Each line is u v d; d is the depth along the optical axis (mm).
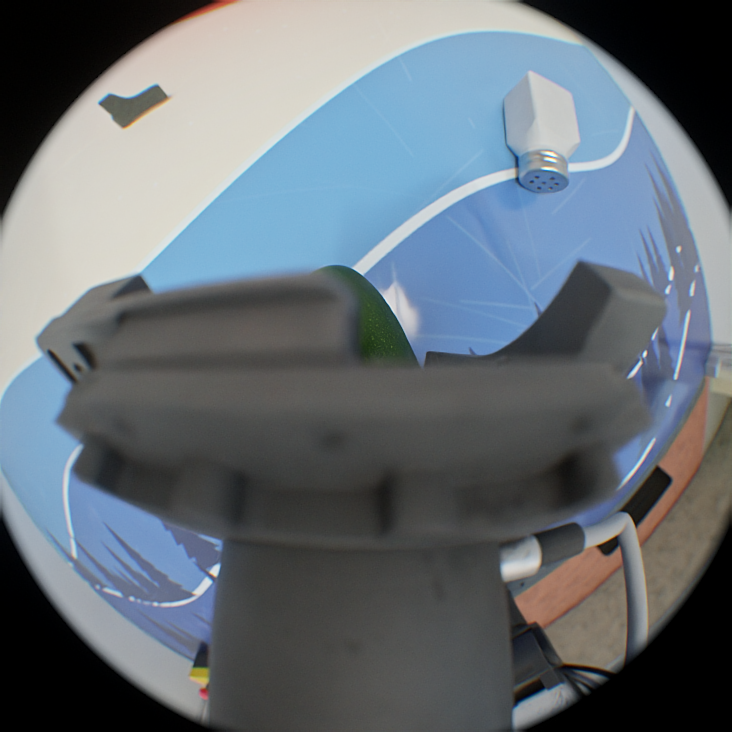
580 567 1351
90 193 126
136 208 137
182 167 136
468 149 153
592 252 175
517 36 124
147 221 141
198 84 119
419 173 155
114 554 186
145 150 127
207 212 146
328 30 119
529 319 179
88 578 192
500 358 62
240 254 154
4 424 143
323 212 155
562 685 75
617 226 172
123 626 194
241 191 146
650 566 1266
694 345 213
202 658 218
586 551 1310
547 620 1504
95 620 159
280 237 155
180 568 193
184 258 150
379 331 121
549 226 168
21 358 138
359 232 159
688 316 203
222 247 152
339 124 143
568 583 1380
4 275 116
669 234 180
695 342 213
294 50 122
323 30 118
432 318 173
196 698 175
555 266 174
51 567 152
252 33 111
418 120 146
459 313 174
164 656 208
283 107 136
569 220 168
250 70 123
